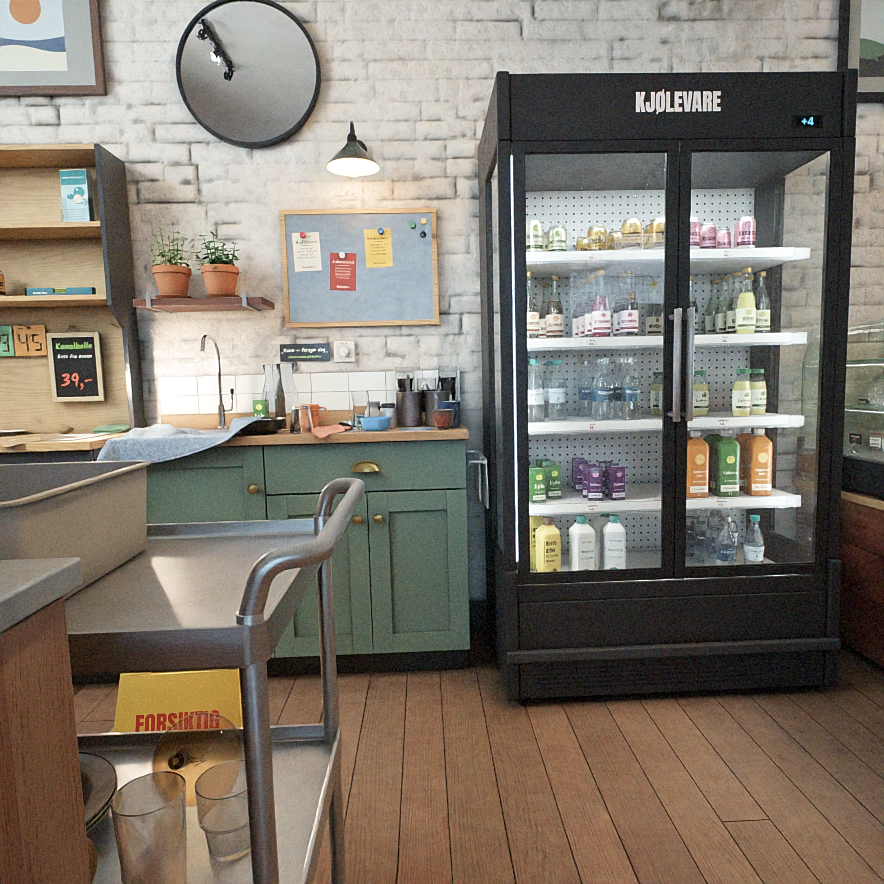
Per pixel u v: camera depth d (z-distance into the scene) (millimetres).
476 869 1367
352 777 1702
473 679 2230
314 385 2533
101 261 2443
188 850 780
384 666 2304
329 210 2455
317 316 2501
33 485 901
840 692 2075
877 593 2194
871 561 2219
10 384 2478
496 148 1912
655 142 1861
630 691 2036
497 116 1844
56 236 2386
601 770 1697
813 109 1885
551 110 1854
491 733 1888
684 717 1949
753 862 1366
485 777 1681
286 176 2457
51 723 443
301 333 2526
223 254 2381
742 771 1678
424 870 1368
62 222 2246
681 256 1899
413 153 2470
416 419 2356
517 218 1867
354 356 2529
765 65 2485
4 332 2439
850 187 1904
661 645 2010
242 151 2439
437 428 2247
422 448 2154
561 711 2002
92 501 745
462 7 2415
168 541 952
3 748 393
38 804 426
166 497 2144
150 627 614
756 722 1911
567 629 2005
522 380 1919
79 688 2238
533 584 2152
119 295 2343
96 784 858
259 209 2468
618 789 1618
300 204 2473
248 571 789
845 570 2358
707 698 2058
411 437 2128
